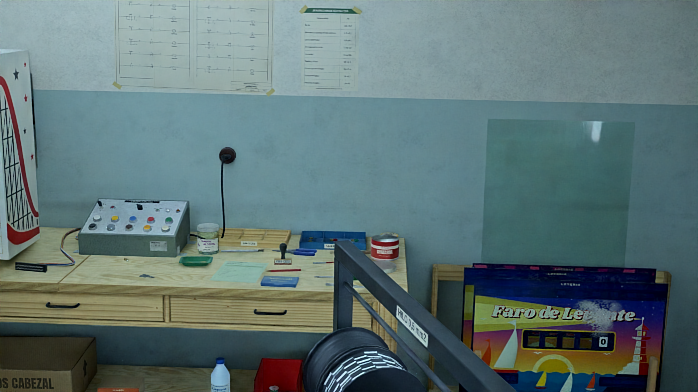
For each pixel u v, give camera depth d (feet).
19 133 9.340
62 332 11.234
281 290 8.741
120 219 9.974
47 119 10.623
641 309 9.689
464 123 10.416
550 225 10.647
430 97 10.368
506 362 9.857
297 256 9.873
